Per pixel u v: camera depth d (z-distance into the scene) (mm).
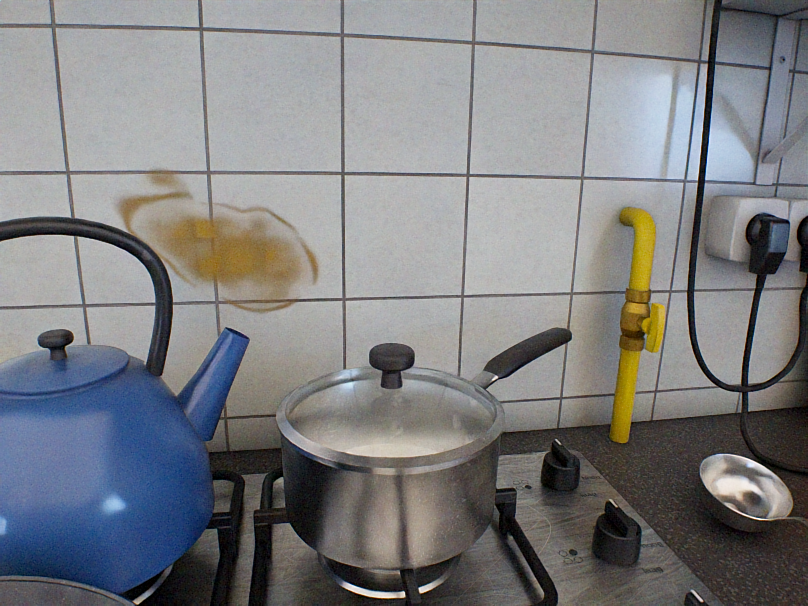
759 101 600
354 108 527
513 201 579
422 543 352
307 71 511
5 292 512
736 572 421
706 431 657
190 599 381
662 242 623
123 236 357
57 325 529
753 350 686
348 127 531
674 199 612
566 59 551
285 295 562
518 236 590
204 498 389
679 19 560
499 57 539
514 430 651
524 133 563
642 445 623
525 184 577
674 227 621
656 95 577
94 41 473
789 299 676
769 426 670
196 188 520
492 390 632
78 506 309
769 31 581
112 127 494
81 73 478
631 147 587
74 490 310
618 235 611
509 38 536
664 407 682
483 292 599
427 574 408
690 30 565
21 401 320
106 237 351
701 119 593
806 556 436
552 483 523
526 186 578
